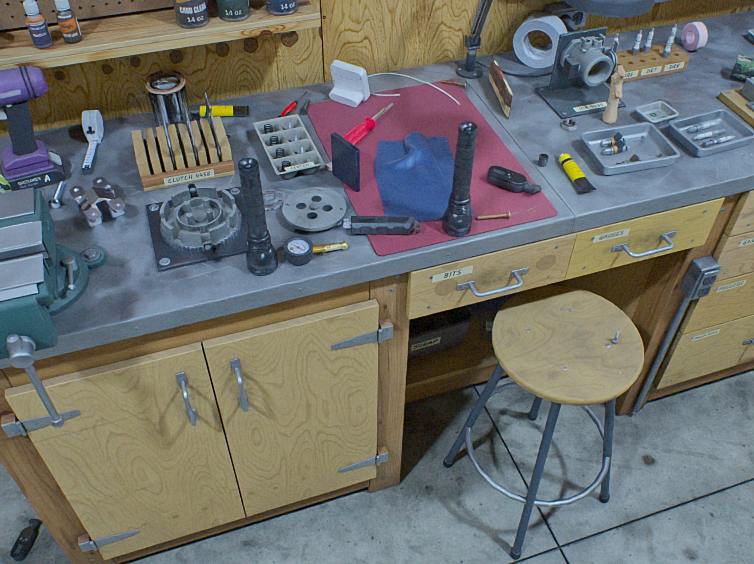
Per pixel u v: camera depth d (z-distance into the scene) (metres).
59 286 1.241
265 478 1.727
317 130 1.628
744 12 2.060
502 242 1.420
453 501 1.986
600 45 1.639
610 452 1.829
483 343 2.182
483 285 1.492
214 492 1.696
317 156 1.520
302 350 1.444
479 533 1.923
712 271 1.701
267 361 1.432
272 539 1.906
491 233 1.401
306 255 1.319
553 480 2.033
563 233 1.463
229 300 1.284
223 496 1.721
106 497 1.568
